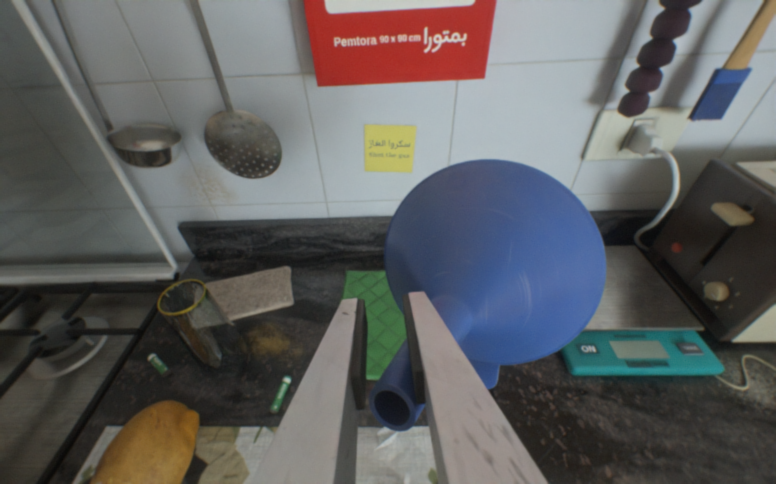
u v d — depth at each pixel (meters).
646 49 0.359
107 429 0.394
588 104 0.444
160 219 0.593
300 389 0.062
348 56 0.354
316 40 0.345
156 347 0.476
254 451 0.368
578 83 0.427
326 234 0.582
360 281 0.544
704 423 0.367
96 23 0.394
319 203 0.562
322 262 0.591
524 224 0.139
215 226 0.577
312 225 0.569
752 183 0.387
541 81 0.426
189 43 0.406
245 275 0.567
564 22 0.383
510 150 0.490
